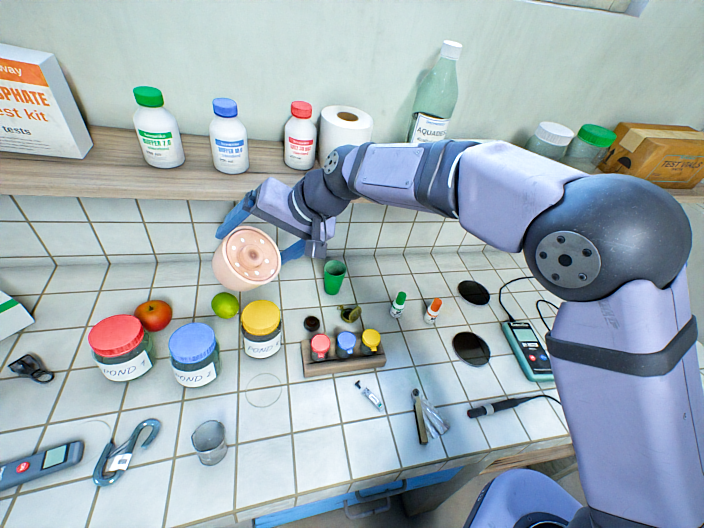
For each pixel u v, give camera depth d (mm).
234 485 614
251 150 724
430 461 696
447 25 699
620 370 233
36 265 854
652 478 244
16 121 552
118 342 637
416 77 752
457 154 301
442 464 718
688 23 827
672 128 946
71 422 643
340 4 635
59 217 783
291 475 638
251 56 657
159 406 681
